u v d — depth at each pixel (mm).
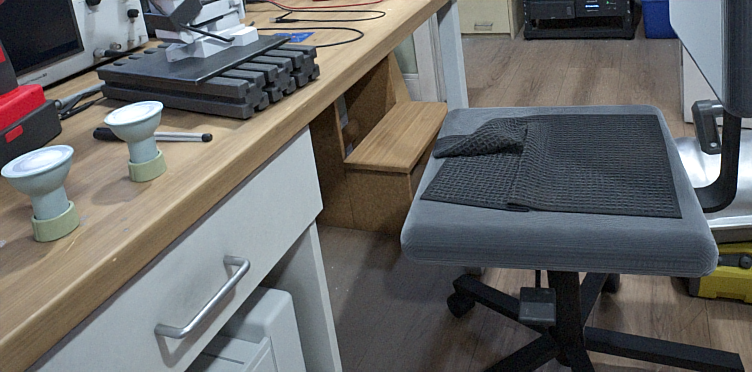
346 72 791
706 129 1267
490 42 3227
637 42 2932
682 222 817
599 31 3014
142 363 484
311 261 764
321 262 775
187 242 535
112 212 503
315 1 1218
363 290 1471
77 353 431
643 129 1077
